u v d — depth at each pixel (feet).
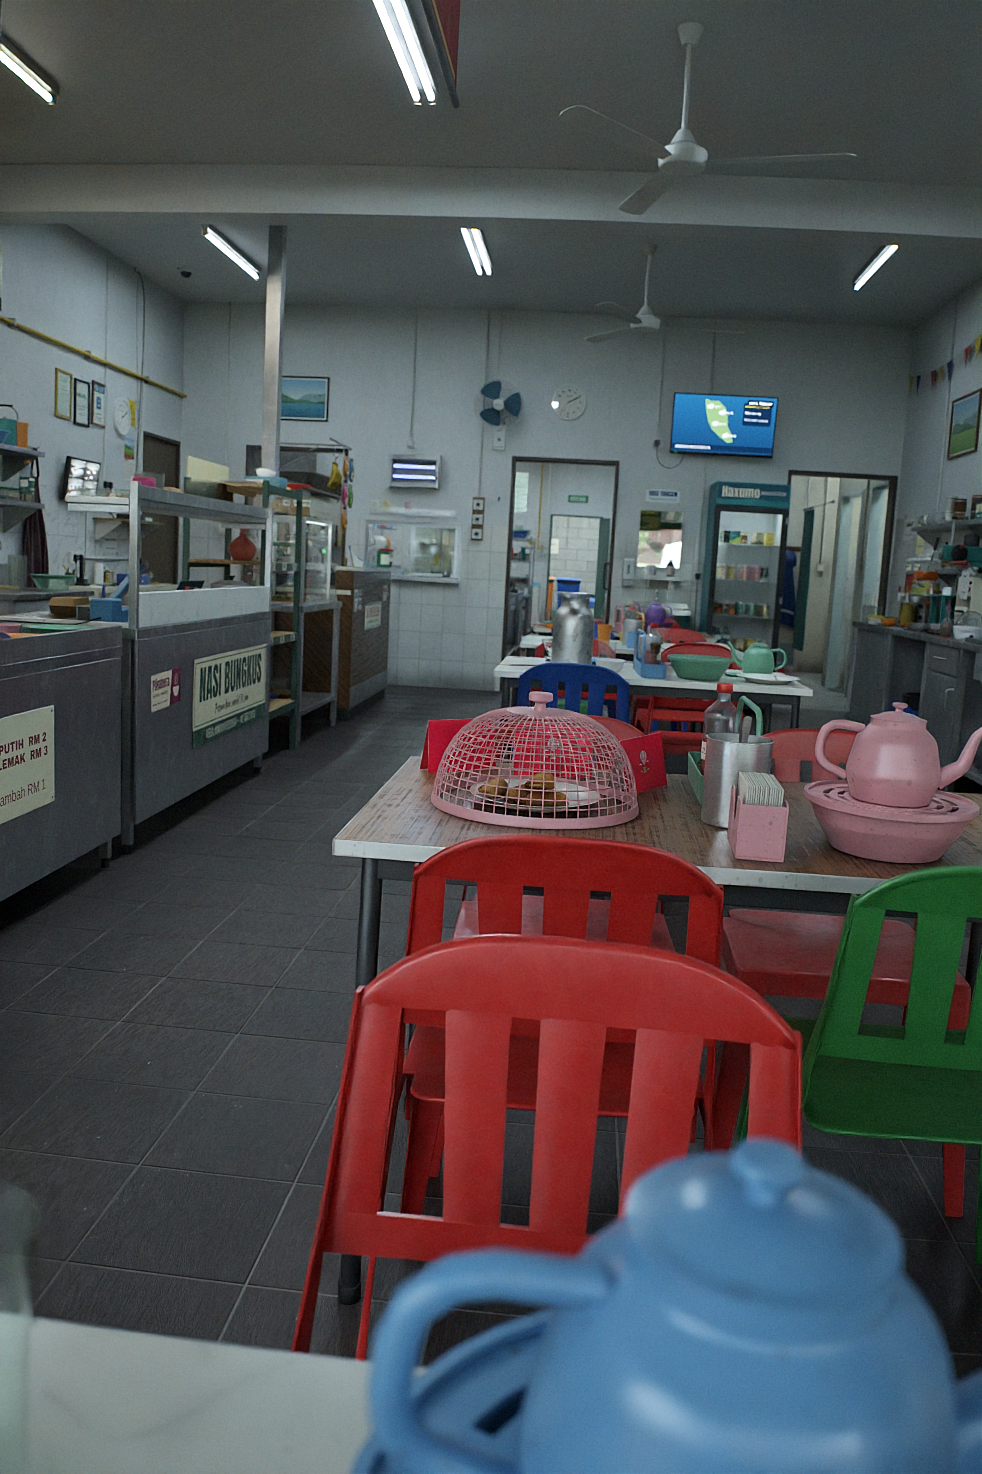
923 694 21.301
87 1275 5.537
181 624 14.351
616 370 31.429
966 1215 6.492
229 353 32.288
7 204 20.890
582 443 31.799
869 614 26.808
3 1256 5.633
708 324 31.026
